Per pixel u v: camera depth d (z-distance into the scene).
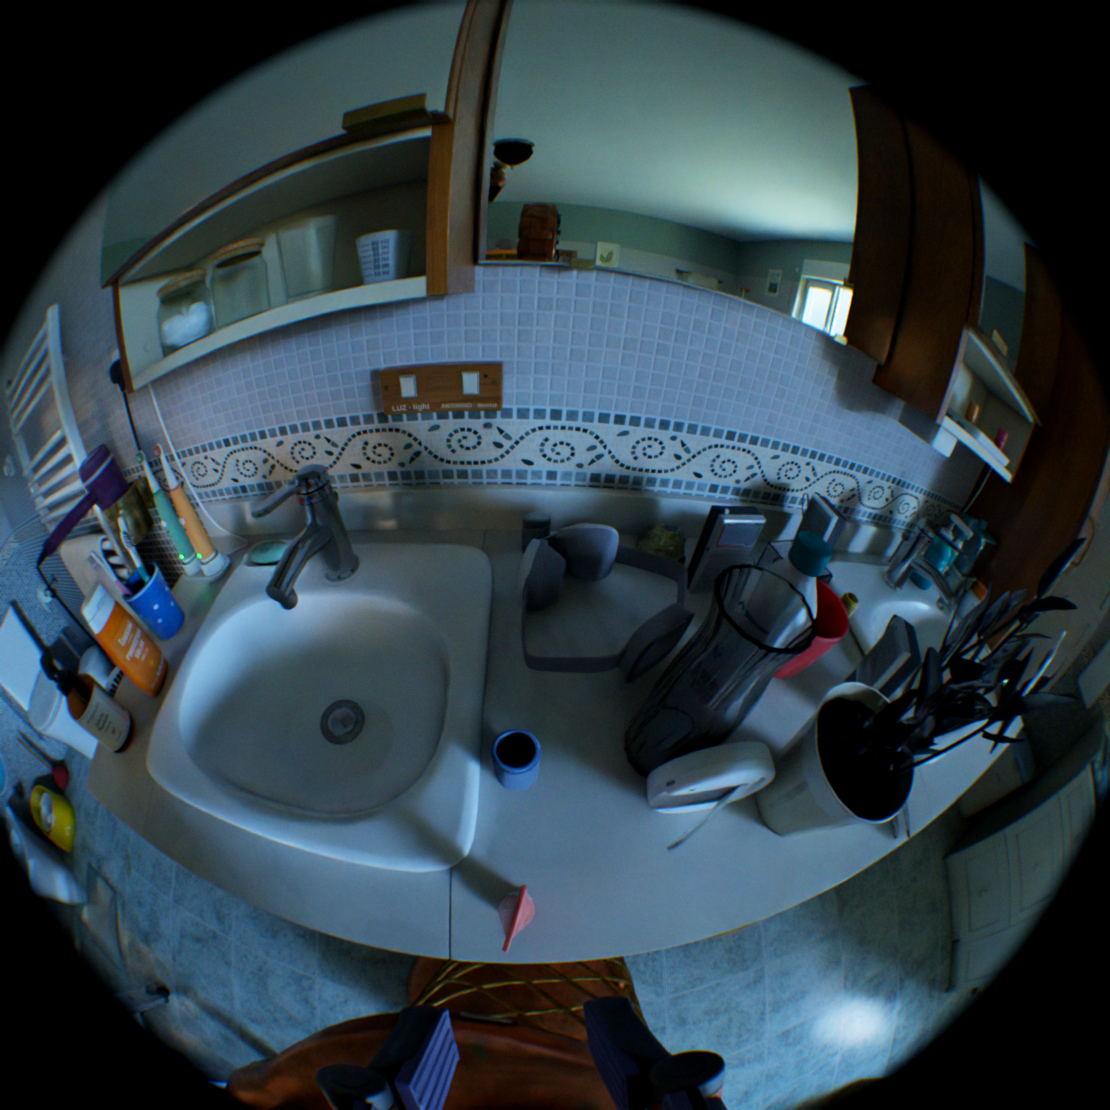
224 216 0.119
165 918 0.369
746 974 0.559
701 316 0.341
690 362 0.386
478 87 0.101
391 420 0.430
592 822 0.273
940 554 0.437
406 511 0.513
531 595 0.405
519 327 0.358
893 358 0.301
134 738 0.231
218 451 0.414
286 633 0.434
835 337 0.311
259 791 0.286
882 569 0.532
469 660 0.364
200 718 0.298
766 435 0.451
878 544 0.575
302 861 0.213
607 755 0.318
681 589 0.420
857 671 0.341
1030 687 0.061
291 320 0.212
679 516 0.535
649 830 0.267
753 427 0.444
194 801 0.204
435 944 0.186
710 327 0.350
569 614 0.439
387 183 0.199
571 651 0.401
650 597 0.466
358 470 0.477
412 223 0.249
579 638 0.415
